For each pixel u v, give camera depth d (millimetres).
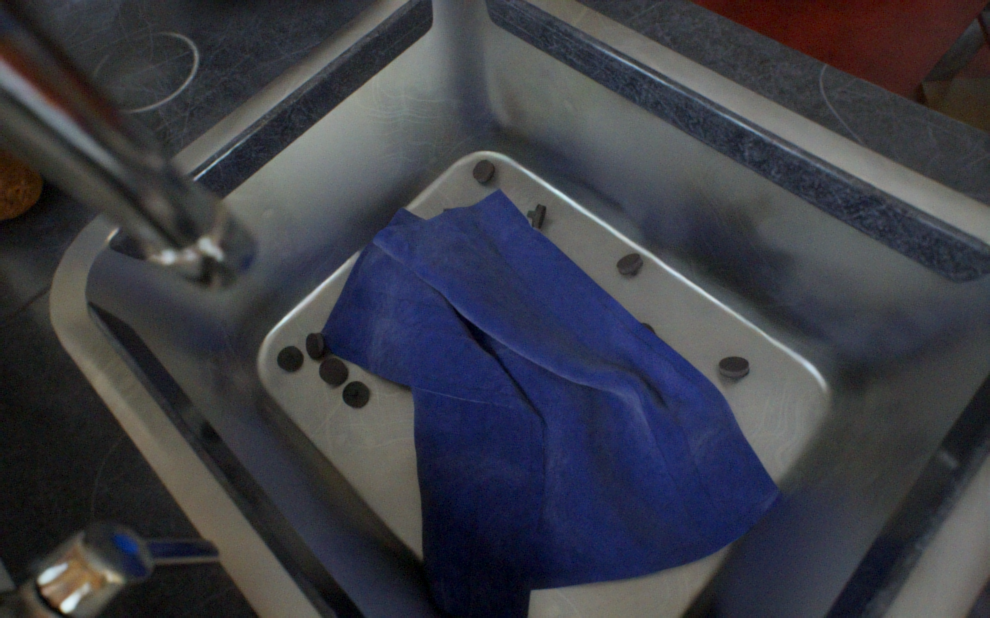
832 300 402
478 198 581
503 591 415
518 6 419
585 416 450
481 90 527
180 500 288
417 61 472
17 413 320
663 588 416
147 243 120
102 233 367
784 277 421
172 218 116
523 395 463
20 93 84
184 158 387
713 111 357
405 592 365
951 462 266
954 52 1122
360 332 527
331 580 290
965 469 256
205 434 318
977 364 314
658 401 451
